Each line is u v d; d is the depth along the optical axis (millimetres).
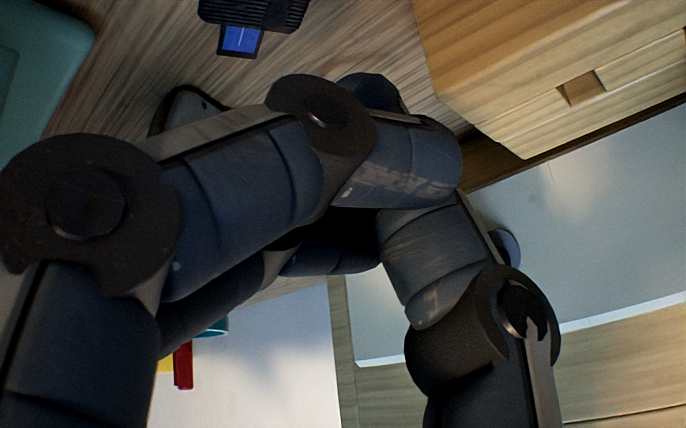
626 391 187
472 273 71
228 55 179
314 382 623
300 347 659
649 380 181
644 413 178
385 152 64
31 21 130
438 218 76
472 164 282
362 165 62
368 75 95
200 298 61
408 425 271
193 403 856
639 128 177
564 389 210
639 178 173
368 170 63
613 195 181
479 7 131
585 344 209
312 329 649
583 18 106
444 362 69
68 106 204
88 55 174
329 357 613
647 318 189
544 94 138
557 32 111
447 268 72
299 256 78
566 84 151
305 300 673
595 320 177
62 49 145
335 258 82
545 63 122
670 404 171
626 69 126
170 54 184
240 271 67
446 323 70
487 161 275
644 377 183
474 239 75
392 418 281
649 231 166
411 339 78
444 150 70
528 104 143
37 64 149
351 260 84
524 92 136
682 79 132
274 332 710
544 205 203
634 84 135
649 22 106
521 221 210
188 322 60
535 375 61
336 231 81
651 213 167
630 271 169
